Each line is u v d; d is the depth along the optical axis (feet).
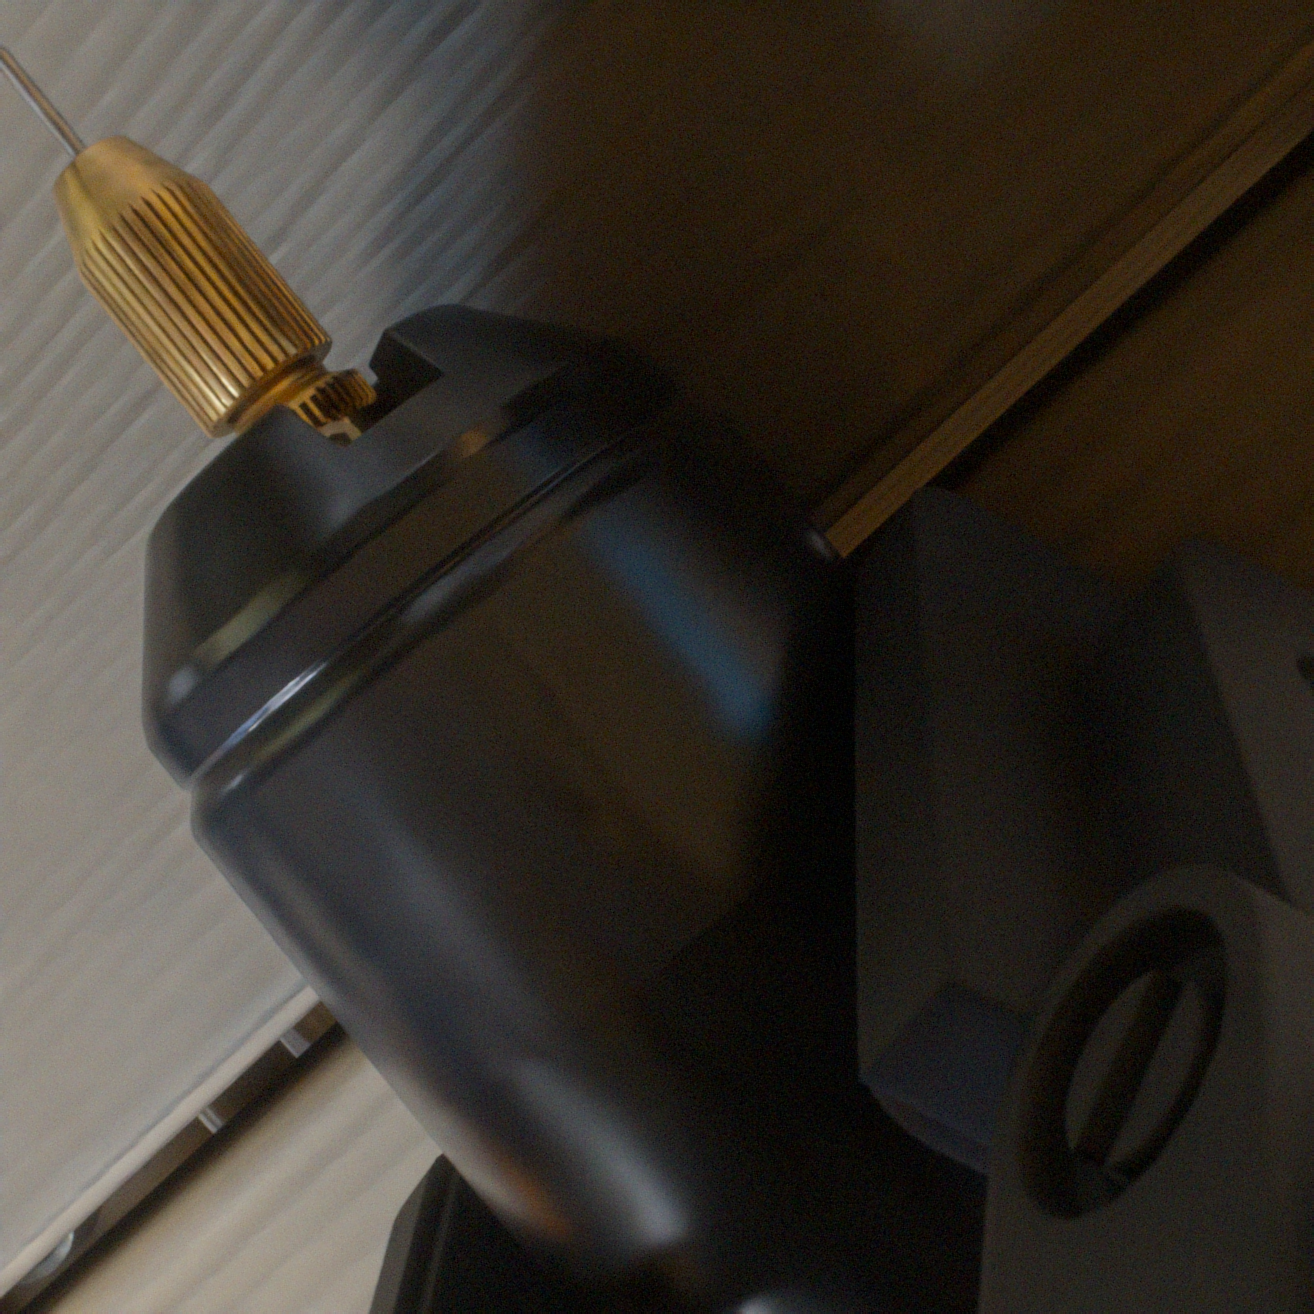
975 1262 0.276
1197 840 0.222
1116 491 0.342
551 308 0.365
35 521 0.418
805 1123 0.275
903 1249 0.276
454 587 0.273
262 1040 0.448
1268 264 0.323
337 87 0.364
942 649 0.262
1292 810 0.218
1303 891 0.202
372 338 0.379
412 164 0.364
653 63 0.344
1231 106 0.317
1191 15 0.314
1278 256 0.322
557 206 0.358
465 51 0.354
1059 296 0.338
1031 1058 0.192
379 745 0.274
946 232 0.337
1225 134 0.321
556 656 0.273
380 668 0.272
